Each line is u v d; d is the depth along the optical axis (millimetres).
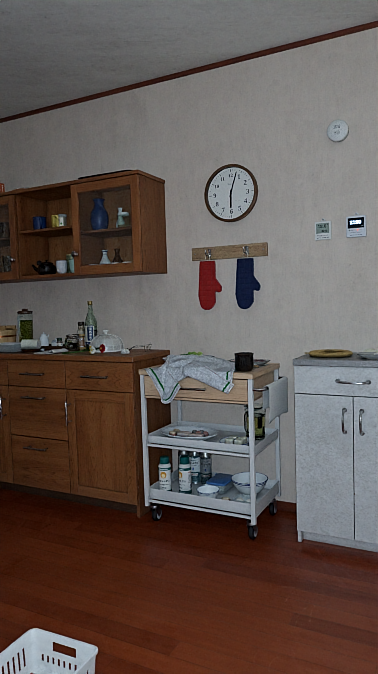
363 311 2523
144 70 2830
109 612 1904
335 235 2556
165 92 2918
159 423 2917
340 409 2264
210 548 2376
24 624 1848
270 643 1705
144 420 2616
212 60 2737
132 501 2733
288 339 2703
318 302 2618
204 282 2832
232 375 2368
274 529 2553
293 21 2378
